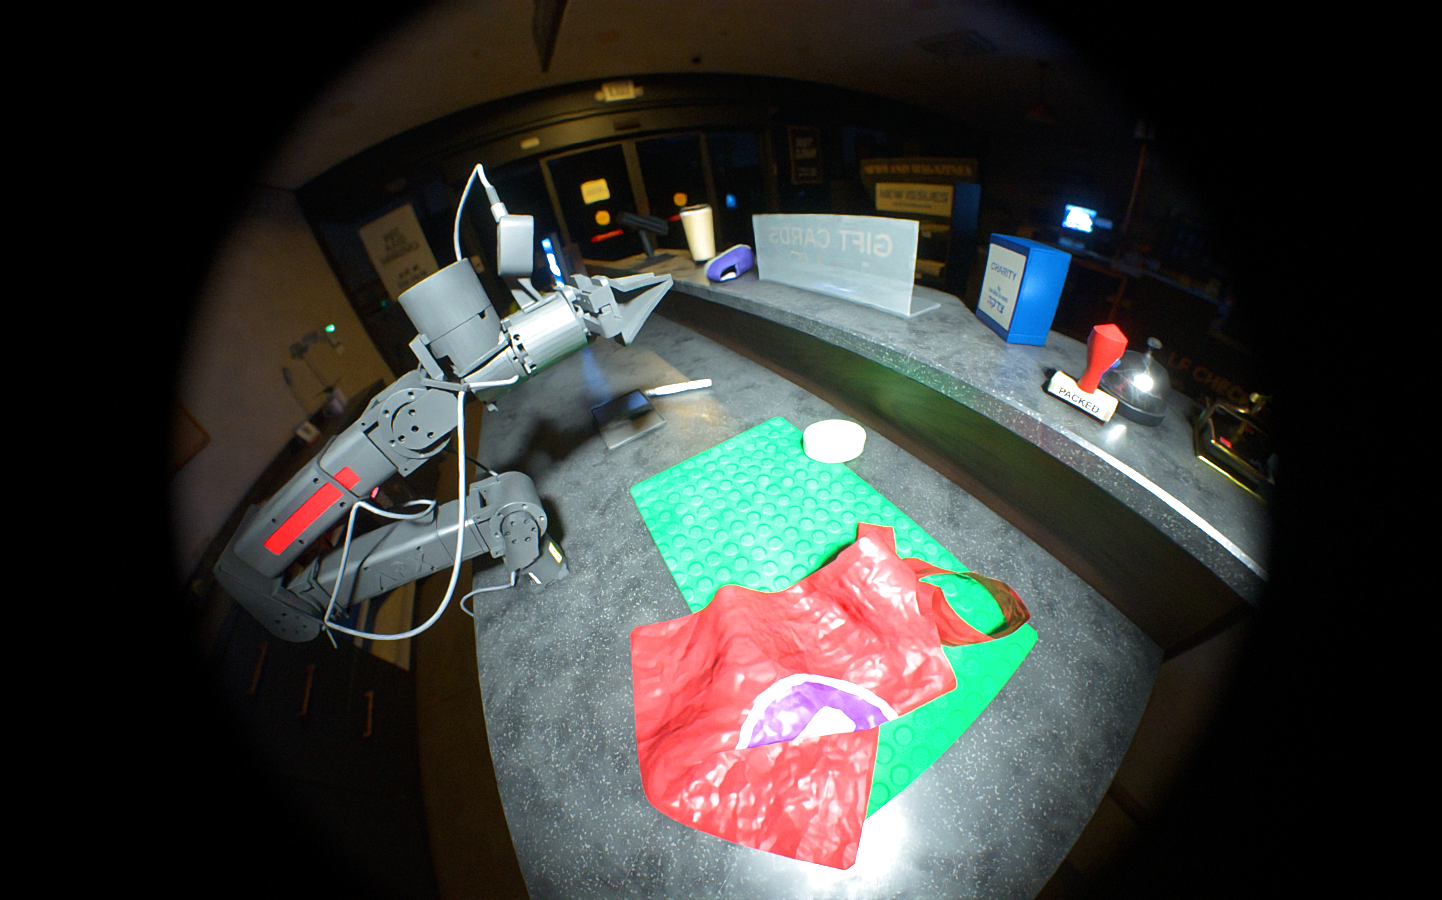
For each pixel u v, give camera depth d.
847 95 3.087
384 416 0.185
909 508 0.372
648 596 0.347
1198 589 0.137
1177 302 0.851
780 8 1.267
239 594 0.125
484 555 0.421
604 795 0.208
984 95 2.482
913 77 2.387
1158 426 0.174
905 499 0.383
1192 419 0.167
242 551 0.130
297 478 0.163
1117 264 1.750
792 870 0.155
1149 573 0.183
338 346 1.769
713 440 0.522
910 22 1.272
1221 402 0.126
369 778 0.549
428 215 3.055
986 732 0.193
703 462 0.484
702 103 2.624
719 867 0.163
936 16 1.115
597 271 1.593
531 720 0.258
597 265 1.542
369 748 0.621
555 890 0.147
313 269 1.502
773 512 0.400
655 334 0.924
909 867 0.138
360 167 1.437
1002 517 0.339
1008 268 0.270
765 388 0.610
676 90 2.388
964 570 0.299
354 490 0.191
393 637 0.192
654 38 1.536
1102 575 0.233
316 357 1.483
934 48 1.587
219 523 0.591
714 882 0.154
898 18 1.249
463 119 1.701
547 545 0.355
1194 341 0.839
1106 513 0.217
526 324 0.232
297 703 0.470
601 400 0.683
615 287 0.241
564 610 0.346
